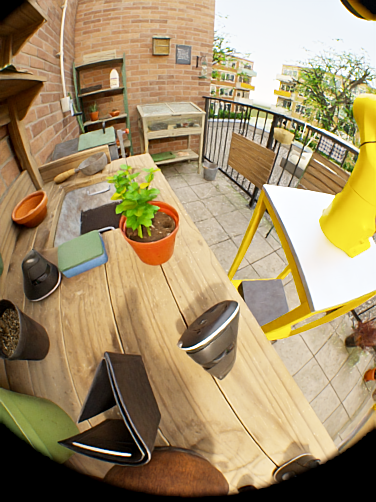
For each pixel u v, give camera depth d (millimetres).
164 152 2170
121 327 203
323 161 876
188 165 2498
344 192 292
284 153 3396
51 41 338
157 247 237
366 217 244
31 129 437
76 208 489
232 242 1450
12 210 292
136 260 291
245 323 215
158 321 216
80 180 493
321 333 814
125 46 1086
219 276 275
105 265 285
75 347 165
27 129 404
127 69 1317
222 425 100
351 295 222
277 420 92
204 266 289
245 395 134
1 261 182
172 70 1524
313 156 937
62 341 166
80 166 499
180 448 66
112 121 1699
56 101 697
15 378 74
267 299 765
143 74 1439
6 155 284
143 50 1207
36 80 206
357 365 504
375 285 224
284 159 2620
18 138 303
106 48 1012
